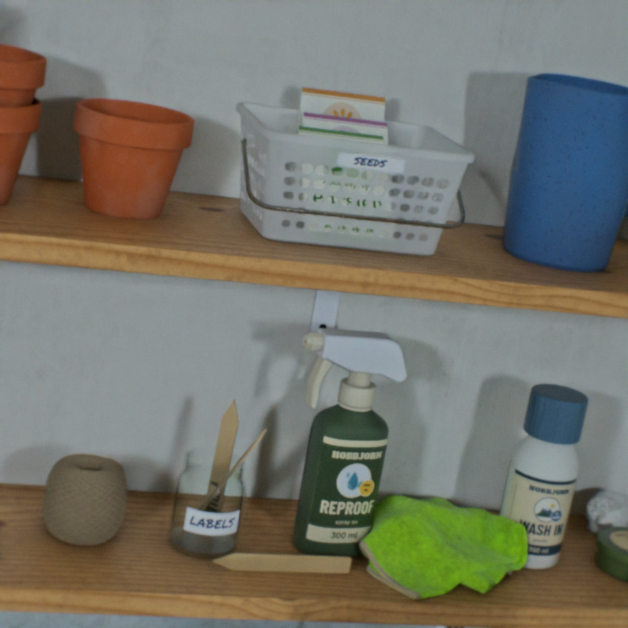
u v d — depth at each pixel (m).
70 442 1.540
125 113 1.402
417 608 1.431
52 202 1.364
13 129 1.285
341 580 1.449
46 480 1.545
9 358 1.500
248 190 1.343
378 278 1.326
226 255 1.289
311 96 1.451
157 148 1.322
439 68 1.516
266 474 1.600
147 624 1.618
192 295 1.525
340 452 1.459
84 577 1.370
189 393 1.554
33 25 1.414
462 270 1.370
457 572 1.466
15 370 1.505
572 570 1.556
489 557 1.508
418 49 1.506
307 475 1.483
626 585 1.543
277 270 1.303
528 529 1.530
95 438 1.545
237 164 1.497
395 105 1.517
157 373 1.540
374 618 1.423
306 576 1.445
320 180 1.403
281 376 1.572
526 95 1.421
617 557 1.545
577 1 1.529
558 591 1.503
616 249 1.562
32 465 1.537
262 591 1.401
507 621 1.458
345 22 1.481
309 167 1.407
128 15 1.431
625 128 1.408
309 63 1.484
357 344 1.444
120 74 1.445
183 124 1.335
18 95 1.286
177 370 1.544
